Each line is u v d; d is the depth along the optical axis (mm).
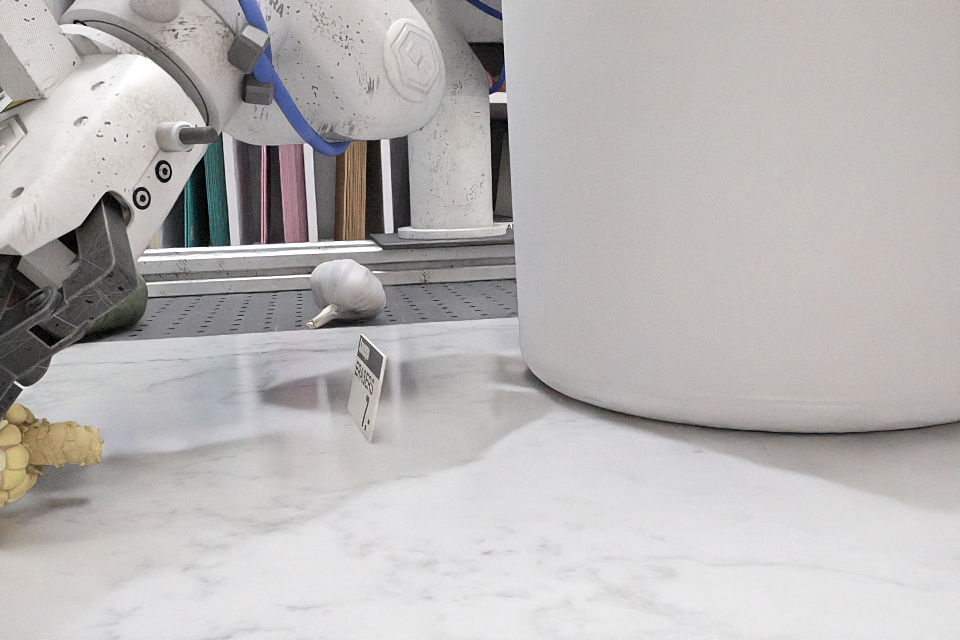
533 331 445
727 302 358
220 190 1801
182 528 292
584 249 395
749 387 361
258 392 478
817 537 270
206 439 393
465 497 313
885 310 347
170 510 309
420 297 855
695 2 342
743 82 340
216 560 267
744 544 267
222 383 502
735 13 336
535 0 400
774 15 332
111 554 273
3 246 284
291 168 1824
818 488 311
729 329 360
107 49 337
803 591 236
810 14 329
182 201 2167
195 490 328
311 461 358
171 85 335
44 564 268
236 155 1858
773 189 344
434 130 969
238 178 1877
